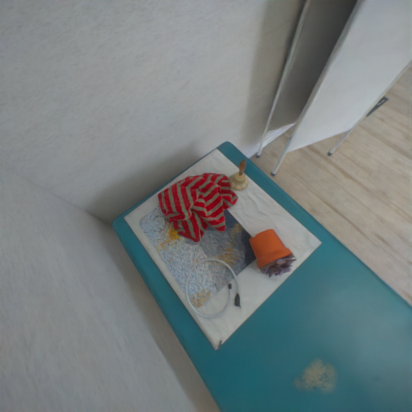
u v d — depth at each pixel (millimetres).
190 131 916
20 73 422
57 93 488
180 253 721
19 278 345
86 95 532
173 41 572
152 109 697
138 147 786
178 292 673
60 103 508
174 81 671
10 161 533
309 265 675
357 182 1463
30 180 607
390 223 1327
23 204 495
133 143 755
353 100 1025
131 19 474
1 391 226
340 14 803
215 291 662
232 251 709
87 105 552
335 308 620
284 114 1249
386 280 1198
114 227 800
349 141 1609
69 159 637
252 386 562
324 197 1438
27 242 420
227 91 875
